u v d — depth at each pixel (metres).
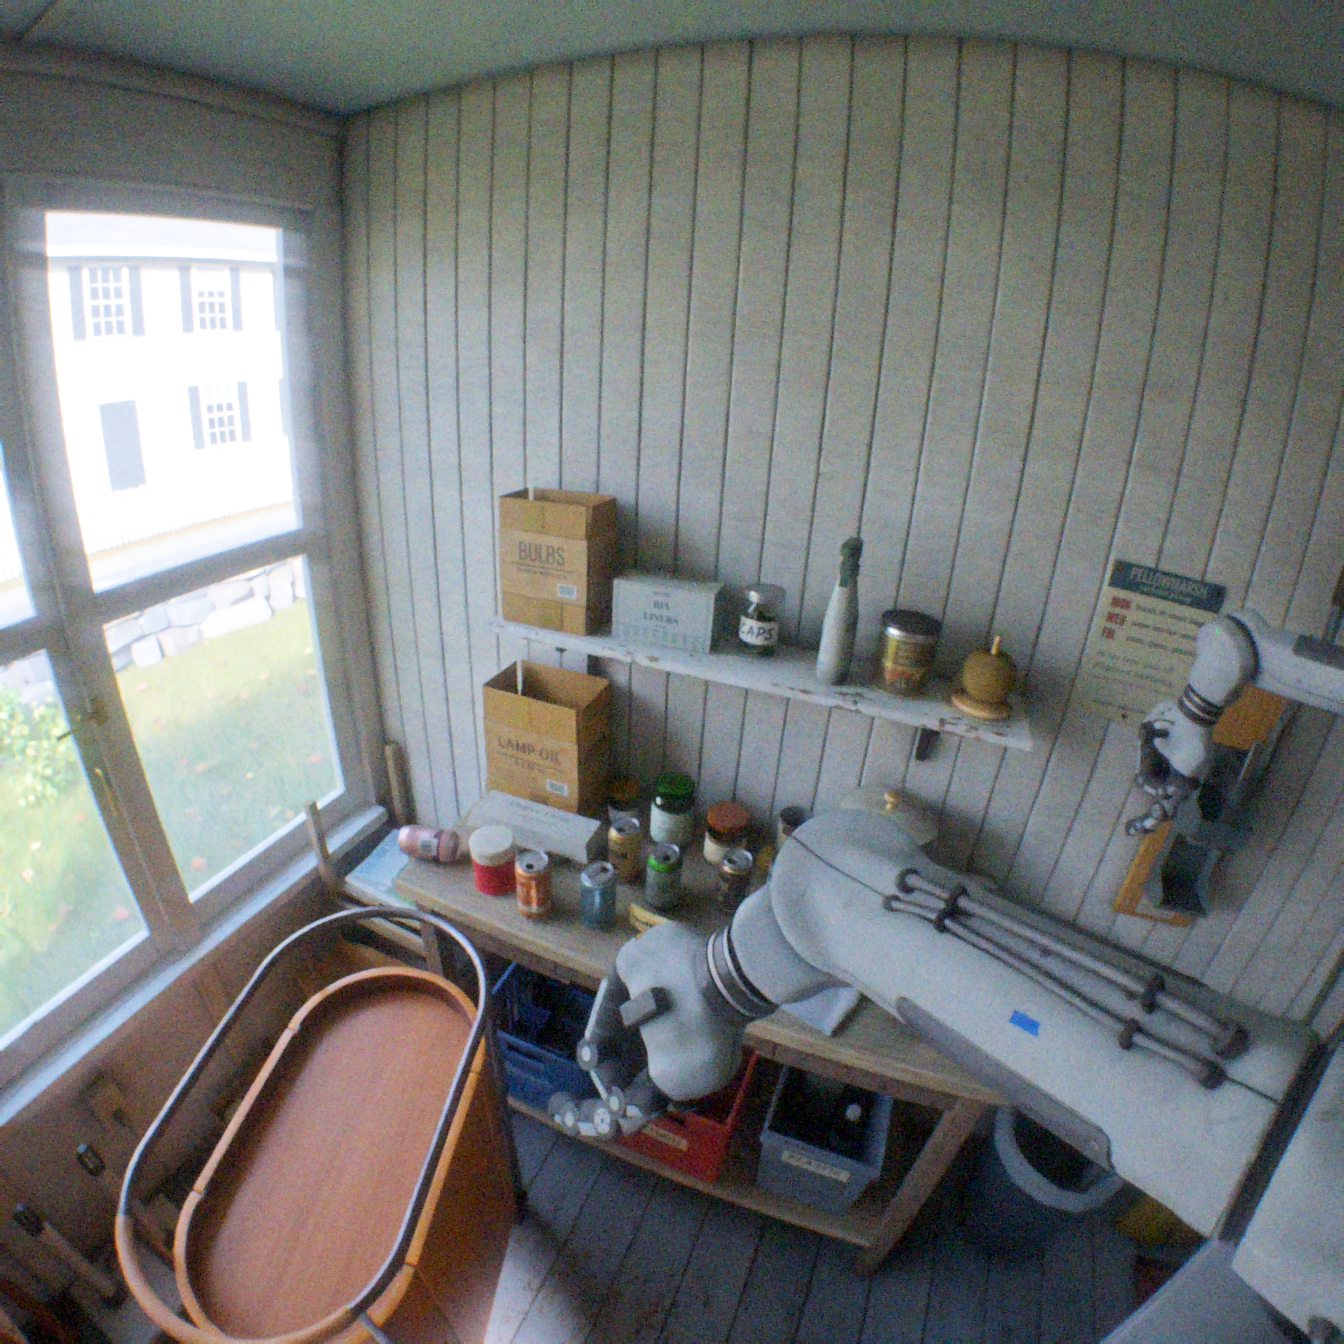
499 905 1.235
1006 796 1.232
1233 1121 0.144
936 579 1.142
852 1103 1.565
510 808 1.395
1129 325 0.863
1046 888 1.266
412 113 1.162
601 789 1.522
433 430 1.436
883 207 0.945
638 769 1.559
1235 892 1.093
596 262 1.160
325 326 1.378
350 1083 1.006
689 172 1.035
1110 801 1.148
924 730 1.232
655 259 1.118
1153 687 1.043
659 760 1.526
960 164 0.872
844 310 1.034
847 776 1.355
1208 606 0.957
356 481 1.579
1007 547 1.074
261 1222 0.765
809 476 1.165
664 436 1.242
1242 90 0.637
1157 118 0.718
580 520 1.194
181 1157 1.333
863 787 1.288
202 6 0.660
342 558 1.608
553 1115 0.463
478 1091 1.006
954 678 1.095
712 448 1.215
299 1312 0.663
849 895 0.320
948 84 0.825
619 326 1.192
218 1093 1.452
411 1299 0.704
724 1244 1.369
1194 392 0.856
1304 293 0.719
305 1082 0.993
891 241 0.962
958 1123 0.986
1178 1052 0.168
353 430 1.525
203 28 0.723
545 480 1.375
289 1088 0.977
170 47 0.752
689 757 1.490
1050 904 1.272
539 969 1.256
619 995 0.436
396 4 0.770
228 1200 0.782
